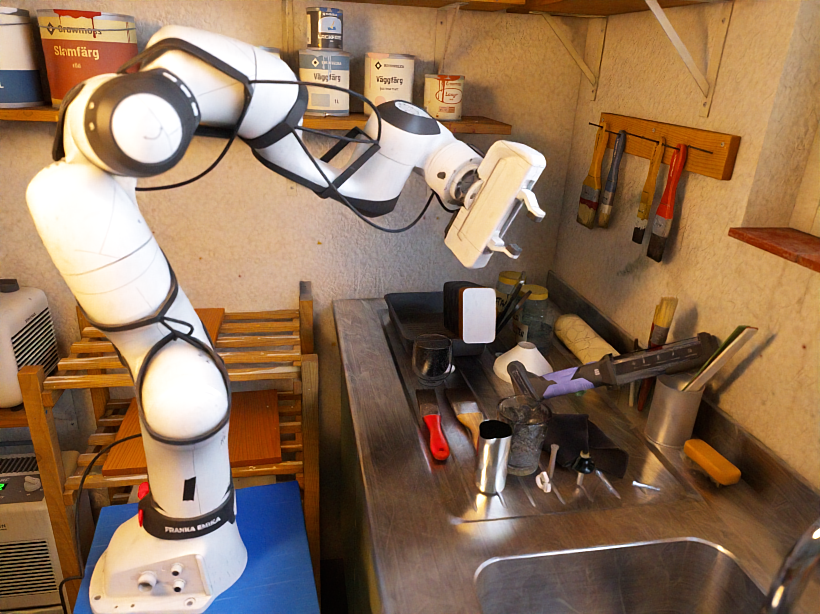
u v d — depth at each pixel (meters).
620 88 1.290
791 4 0.845
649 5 0.941
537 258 1.632
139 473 1.277
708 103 1.012
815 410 0.822
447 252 1.579
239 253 1.482
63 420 1.568
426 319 1.474
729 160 0.953
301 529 1.011
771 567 0.774
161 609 0.843
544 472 0.898
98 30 1.088
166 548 0.840
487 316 1.170
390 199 0.943
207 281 1.495
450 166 0.911
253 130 0.757
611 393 1.174
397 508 0.844
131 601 0.853
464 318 1.164
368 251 1.539
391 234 1.533
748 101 0.929
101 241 0.656
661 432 1.010
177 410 0.691
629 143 1.222
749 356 0.940
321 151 1.424
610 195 1.267
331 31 1.198
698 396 0.978
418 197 1.508
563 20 1.407
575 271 1.518
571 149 1.523
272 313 1.507
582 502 0.883
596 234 1.408
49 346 1.404
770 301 0.896
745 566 0.774
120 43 1.126
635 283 1.251
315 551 1.405
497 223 0.885
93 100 0.597
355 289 1.573
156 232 1.427
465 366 1.265
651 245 1.118
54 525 1.254
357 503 1.264
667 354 1.001
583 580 0.807
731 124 0.966
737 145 0.946
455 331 1.233
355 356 1.270
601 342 1.249
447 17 1.360
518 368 1.078
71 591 1.326
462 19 1.367
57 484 1.219
